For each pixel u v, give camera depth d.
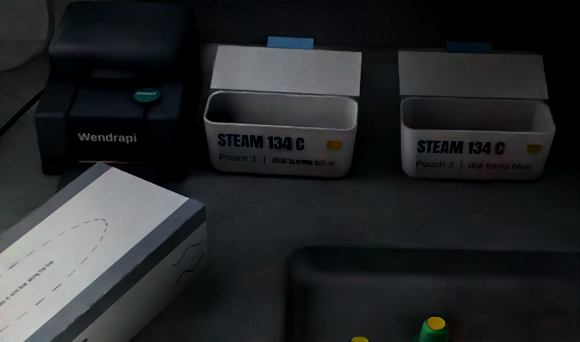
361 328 0.747
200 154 0.919
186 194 0.874
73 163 0.888
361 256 0.781
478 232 0.837
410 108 0.896
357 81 0.901
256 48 0.927
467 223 0.846
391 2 1.036
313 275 0.786
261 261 0.809
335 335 0.741
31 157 0.914
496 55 0.921
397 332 0.744
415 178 0.893
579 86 1.012
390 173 0.899
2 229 0.837
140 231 0.743
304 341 0.736
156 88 0.888
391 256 0.780
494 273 0.784
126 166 0.886
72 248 0.728
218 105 0.903
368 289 0.779
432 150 0.867
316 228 0.840
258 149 0.874
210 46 1.067
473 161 0.873
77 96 0.878
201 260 0.790
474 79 0.903
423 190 0.880
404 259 0.781
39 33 1.070
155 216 0.756
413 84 0.899
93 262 0.716
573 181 0.891
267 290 0.783
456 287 0.781
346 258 0.782
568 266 0.779
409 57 0.919
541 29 1.048
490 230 0.839
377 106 0.981
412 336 0.741
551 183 0.889
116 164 0.887
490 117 0.899
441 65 0.913
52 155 0.881
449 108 0.896
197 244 0.777
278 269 0.802
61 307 0.681
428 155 0.870
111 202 0.768
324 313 0.759
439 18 1.045
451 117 0.900
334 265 0.785
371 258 0.781
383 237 0.832
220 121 0.911
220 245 0.823
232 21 1.055
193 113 0.951
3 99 0.988
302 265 0.782
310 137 0.860
